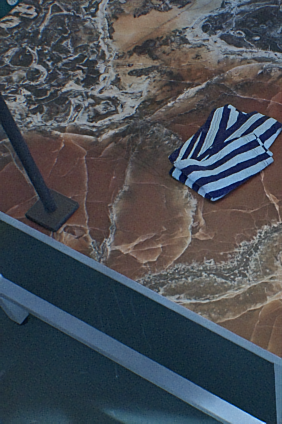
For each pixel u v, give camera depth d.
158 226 1.073
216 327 0.988
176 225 1.074
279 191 1.109
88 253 1.046
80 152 1.160
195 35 1.323
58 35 1.326
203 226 1.072
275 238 1.058
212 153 1.133
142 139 1.175
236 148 1.133
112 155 1.156
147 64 1.279
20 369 1.725
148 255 1.043
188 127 1.190
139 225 1.075
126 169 1.138
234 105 1.218
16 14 1.362
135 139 1.175
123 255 1.044
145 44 1.310
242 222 1.076
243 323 0.978
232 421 1.427
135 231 1.068
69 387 1.698
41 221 1.066
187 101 1.225
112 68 1.274
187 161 1.100
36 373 1.719
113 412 1.661
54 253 1.918
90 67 1.276
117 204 1.098
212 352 1.746
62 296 1.841
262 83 1.248
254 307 0.992
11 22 1.349
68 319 1.563
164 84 1.249
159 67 1.274
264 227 1.070
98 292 1.847
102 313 1.811
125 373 1.716
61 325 1.555
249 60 1.283
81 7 1.373
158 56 1.291
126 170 1.137
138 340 1.766
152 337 1.771
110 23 1.345
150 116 1.205
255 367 1.722
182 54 1.293
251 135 1.144
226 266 1.031
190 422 1.645
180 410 1.662
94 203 1.100
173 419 1.650
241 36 1.320
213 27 1.336
